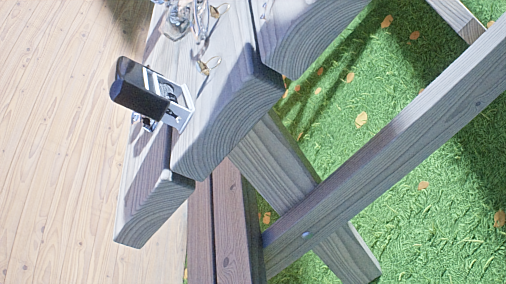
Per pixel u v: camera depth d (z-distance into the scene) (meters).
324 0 0.312
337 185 0.722
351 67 1.539
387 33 1.431
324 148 1.468
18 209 1.525
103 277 1.627
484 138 0.979
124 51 2.342
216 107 0.372
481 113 0.993
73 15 2.215
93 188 1.813
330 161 1.389
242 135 0.387
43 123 1.797
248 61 0.359
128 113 2.152
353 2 0.316
